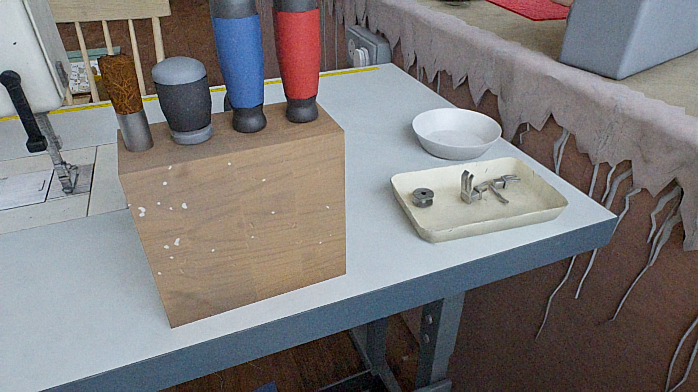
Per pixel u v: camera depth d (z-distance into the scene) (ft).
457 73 2.572
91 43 12.394
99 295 1.306
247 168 1.048
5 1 1.295
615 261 1.860
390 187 1.776
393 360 4.073
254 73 1.016
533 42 2.288
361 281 1.352
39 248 1.476
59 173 1.711
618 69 1.798
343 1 3.915
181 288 1.151
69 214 1.630
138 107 0.972
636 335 1.841
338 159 1.141
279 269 1.255
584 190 1.933
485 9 2.911
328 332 1.339
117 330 1.202
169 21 14.437
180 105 0.973
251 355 1.264
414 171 1.720
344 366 4.021
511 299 2.599
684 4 1.831
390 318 4.469
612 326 1.948
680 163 1.492
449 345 2.523
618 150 1.703
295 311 1.256
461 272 1.431
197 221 1.067
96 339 1.178
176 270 1.116
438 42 2.668
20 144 2.076
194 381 3.900
